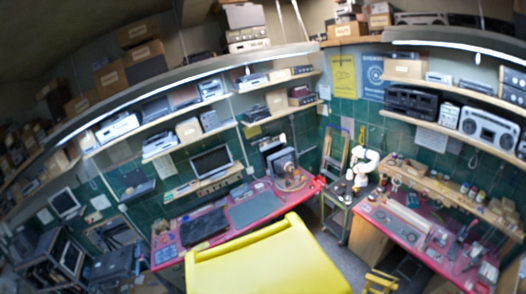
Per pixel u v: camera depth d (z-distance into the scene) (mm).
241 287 759
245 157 2209
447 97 877
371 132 1738
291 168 2053
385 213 1411
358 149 1736
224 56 1130
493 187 638
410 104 990
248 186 2182
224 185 2179
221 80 1755
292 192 2065
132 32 956
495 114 478
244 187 2180
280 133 2342
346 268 1774
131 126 1260
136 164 1608
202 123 1746
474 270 570
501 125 427
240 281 791
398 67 974
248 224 1760
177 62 1478
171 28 1314
